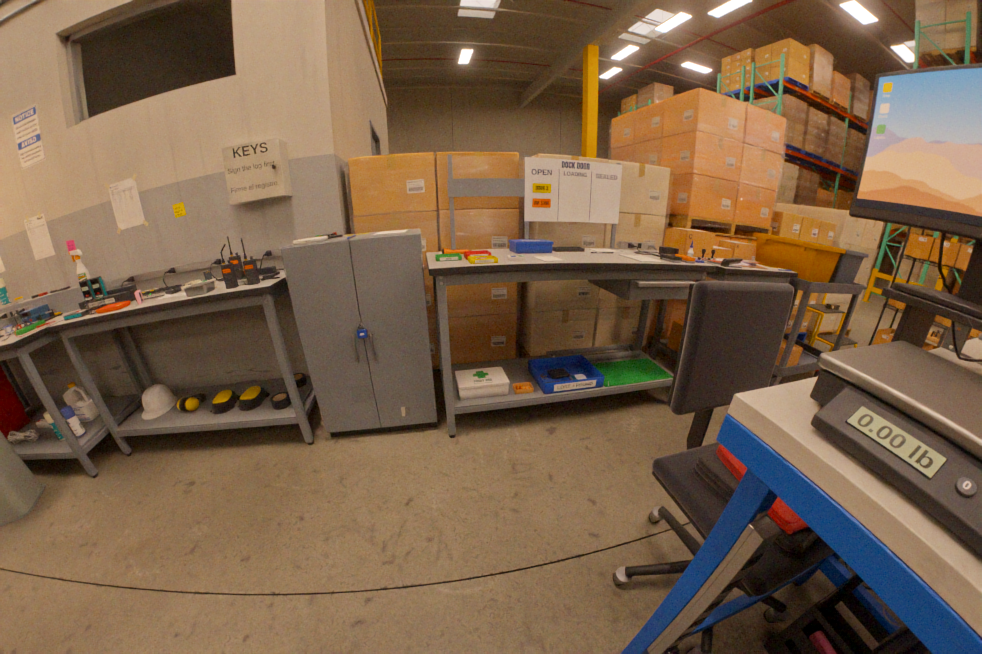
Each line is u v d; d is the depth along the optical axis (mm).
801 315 1735
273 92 1311
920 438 188
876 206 411
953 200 276
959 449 160
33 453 1182
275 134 1414
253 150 1342
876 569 180
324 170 1556
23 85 835
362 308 1451
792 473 280
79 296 1362
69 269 1400
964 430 157
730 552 414
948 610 114
